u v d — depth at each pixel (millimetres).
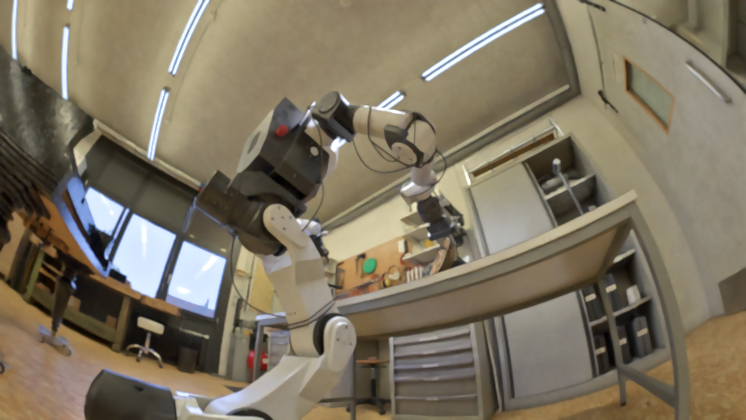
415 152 619
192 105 2453
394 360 1663
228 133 2898
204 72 2128
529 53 2001
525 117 2436
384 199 3736
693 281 661
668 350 509
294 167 681
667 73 513
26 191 222
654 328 721
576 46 1495
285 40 1998
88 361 684
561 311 1206
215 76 2200
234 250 3996
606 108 1558
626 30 664
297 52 2123
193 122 2667
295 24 1870
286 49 2081
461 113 2763
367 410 1746
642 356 675
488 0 1611
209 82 2246
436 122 2891
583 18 1081
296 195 727
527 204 1715
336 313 633
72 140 397
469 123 2879
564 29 1479
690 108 439
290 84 2425
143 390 217
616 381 700
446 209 2221
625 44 761
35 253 977
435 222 871
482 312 1109
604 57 1105
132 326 2016
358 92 2559
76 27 873
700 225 579
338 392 1940
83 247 637
